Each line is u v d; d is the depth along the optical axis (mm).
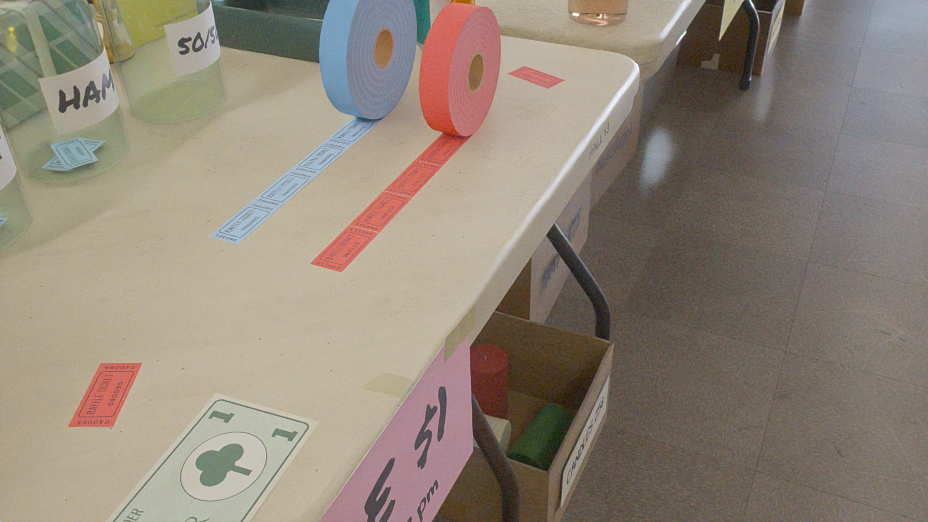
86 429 474
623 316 1693
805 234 1900
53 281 585
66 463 455
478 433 1069
